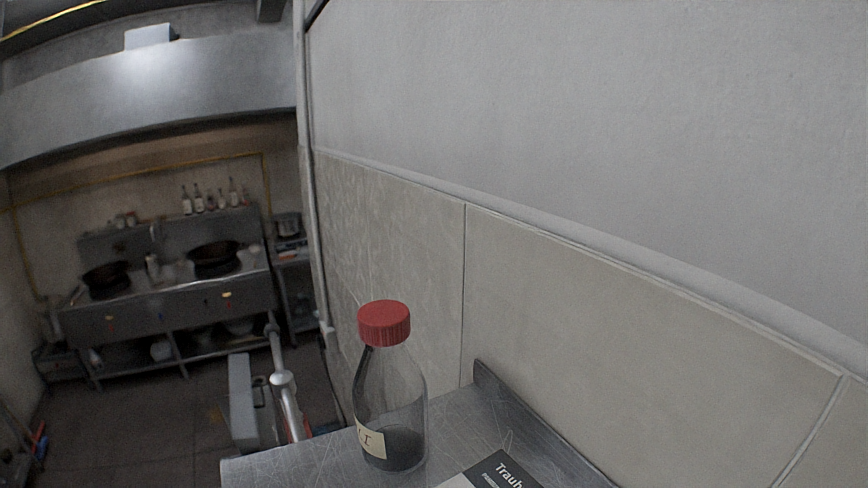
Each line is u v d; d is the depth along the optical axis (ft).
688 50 0.418
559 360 0.801
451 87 1.036
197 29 7.733
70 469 4.531
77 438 5.406
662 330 0.545
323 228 3.268
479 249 1.035
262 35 6.237
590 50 0.586
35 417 5.393
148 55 5.263
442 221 1.205
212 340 8.868
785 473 0.309
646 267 0.580
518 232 0.867
